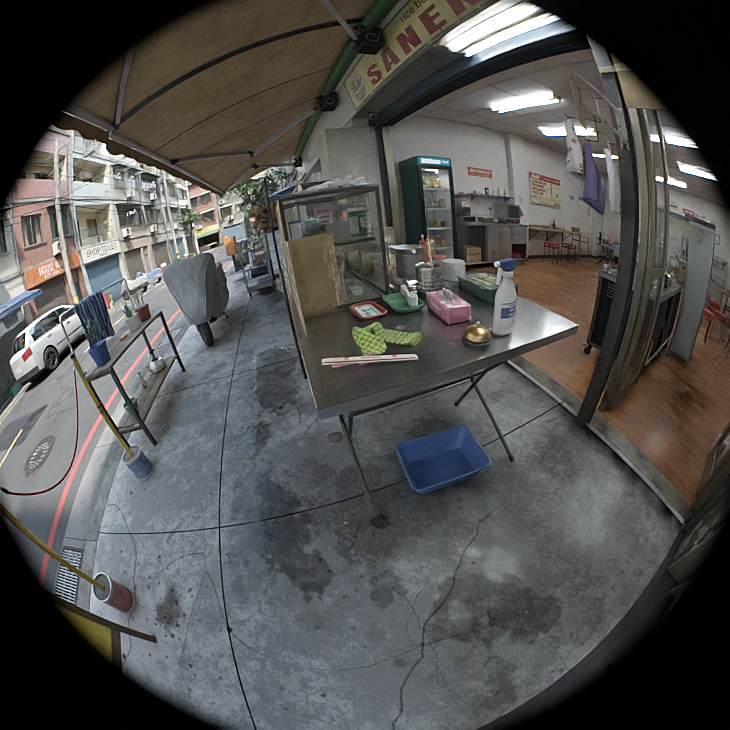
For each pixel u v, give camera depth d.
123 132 0.932
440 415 1.630
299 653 0.561
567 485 1.026
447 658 0.504
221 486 1.294
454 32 0.649
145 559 0.815
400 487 1.239
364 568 0.899
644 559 0.490
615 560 0.585
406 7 0.591
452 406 1.682
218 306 3.080
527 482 1.114
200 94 1.144
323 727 0.248
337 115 2.718
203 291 2.594
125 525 0.963
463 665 0.460
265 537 1.038
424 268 1.021
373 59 1.337
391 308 1.062
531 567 0.747
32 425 1.743
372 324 0.869
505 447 1.262
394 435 1.542
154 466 1.399
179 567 0.831
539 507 0.979
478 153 3.838
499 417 1.532
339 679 0.464
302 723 0.256
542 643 0.430
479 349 0.738
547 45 0.427
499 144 3.806
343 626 0.676
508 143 3.732
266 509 1.175
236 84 1.283
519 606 0.616
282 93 1.954
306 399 1.915
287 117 2.866
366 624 0.680
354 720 0.287
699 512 0.367
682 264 3.942
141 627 0.460
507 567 0.784
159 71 0.555
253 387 2.112
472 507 1.076
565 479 1.058
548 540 0.825
